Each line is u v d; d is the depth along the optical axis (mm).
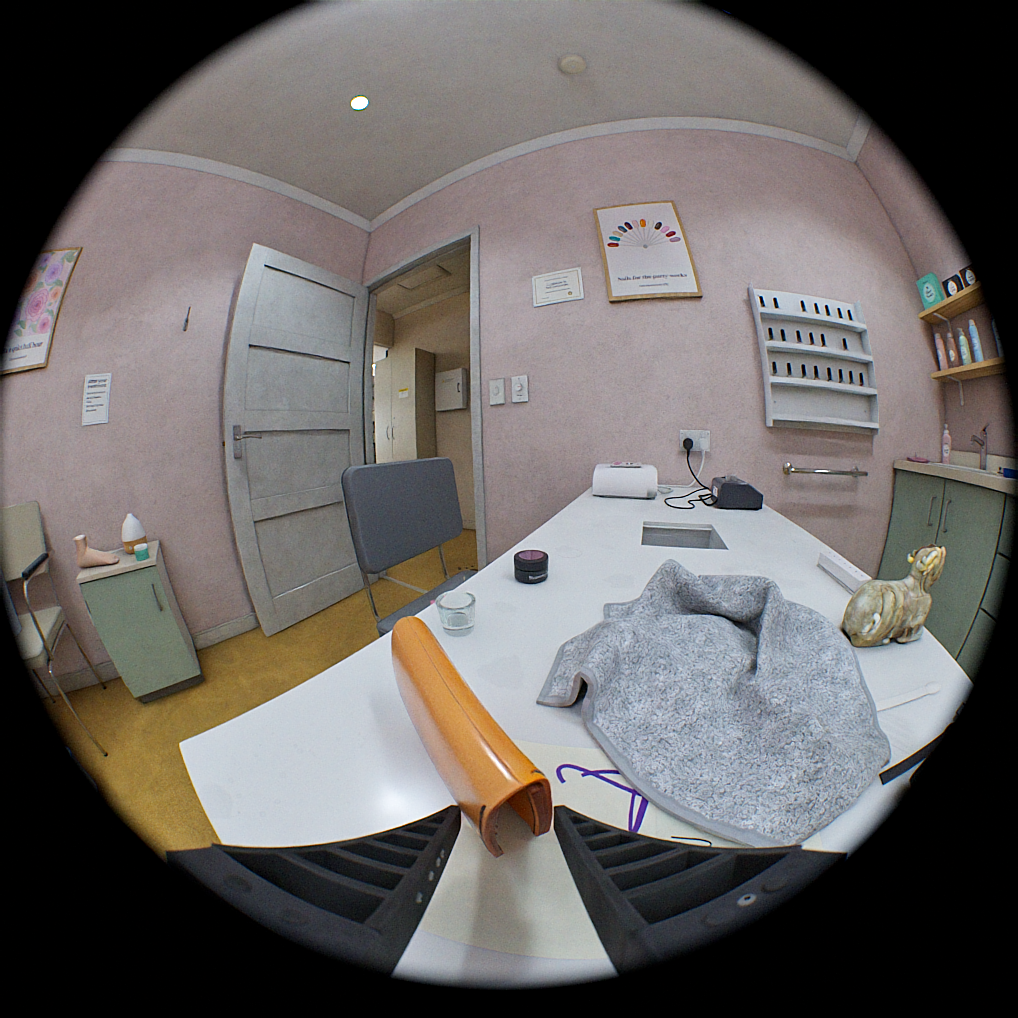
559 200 966
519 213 1067
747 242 635
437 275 2483
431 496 918
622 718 126
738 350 769
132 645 320
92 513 343
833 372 565
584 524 567
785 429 718
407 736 122
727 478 603
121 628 298
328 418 1473
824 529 650
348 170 935
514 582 337
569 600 288
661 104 445
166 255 451
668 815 55
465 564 2182
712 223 686
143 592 436
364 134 690
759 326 682
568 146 860
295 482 1300
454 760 58
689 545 518
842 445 586
